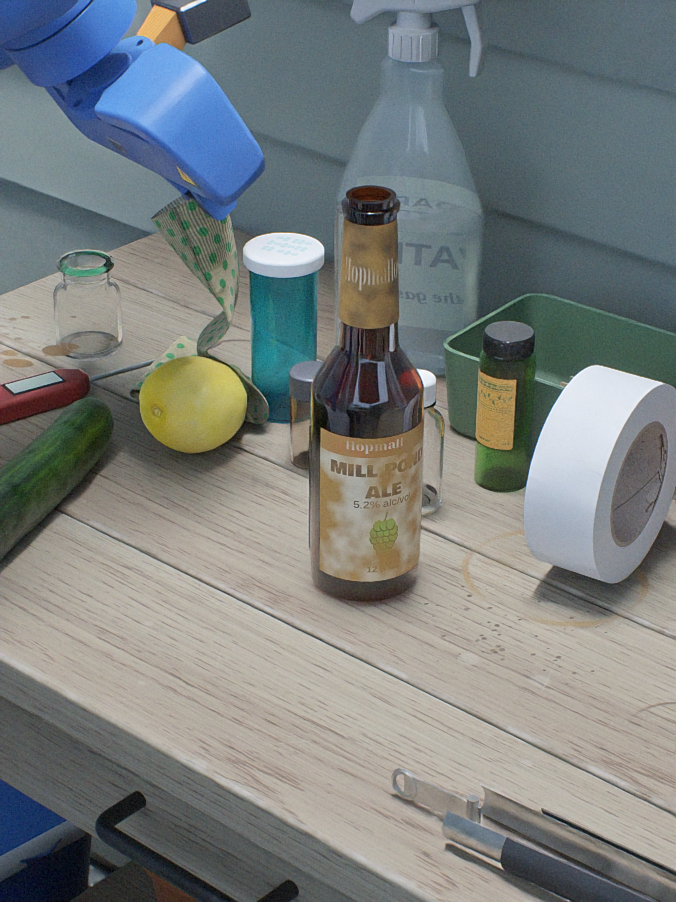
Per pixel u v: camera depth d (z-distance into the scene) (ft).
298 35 5.169
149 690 3.664
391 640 3.806
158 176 5.669
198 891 3.596
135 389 4.567
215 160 3.895
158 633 3.818
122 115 3.884
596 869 3.245
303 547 4.081
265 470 4.342
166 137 3.850
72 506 4.207
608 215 4.721
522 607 3.905
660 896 3.180
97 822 3.752
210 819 3.707
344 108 5.137
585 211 4.759
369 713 3.612
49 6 3.557
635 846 3.313
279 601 3.914
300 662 3.743
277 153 5.365
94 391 4.640
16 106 5.964
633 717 3.610
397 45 4.418
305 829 3.348
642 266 4.739
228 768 3.475
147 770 3.575
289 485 4.289
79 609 3.884
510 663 3.747
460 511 4.206
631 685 3.692
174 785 3.538
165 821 3.800
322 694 3.659
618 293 4.802
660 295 4.729
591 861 3.252
